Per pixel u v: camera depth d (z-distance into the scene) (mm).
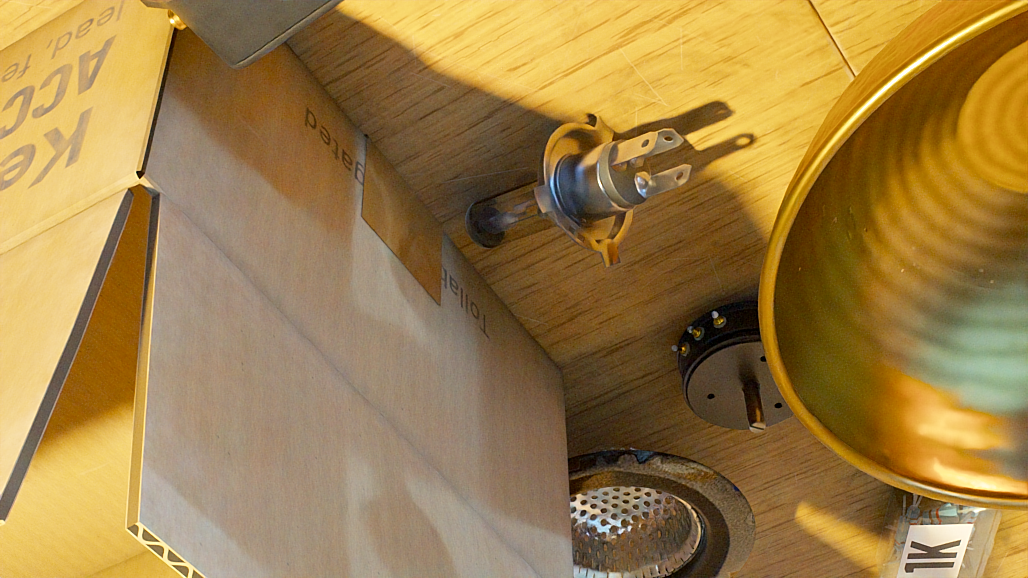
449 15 493
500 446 524
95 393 606
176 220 396
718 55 505
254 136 452
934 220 542
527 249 562
